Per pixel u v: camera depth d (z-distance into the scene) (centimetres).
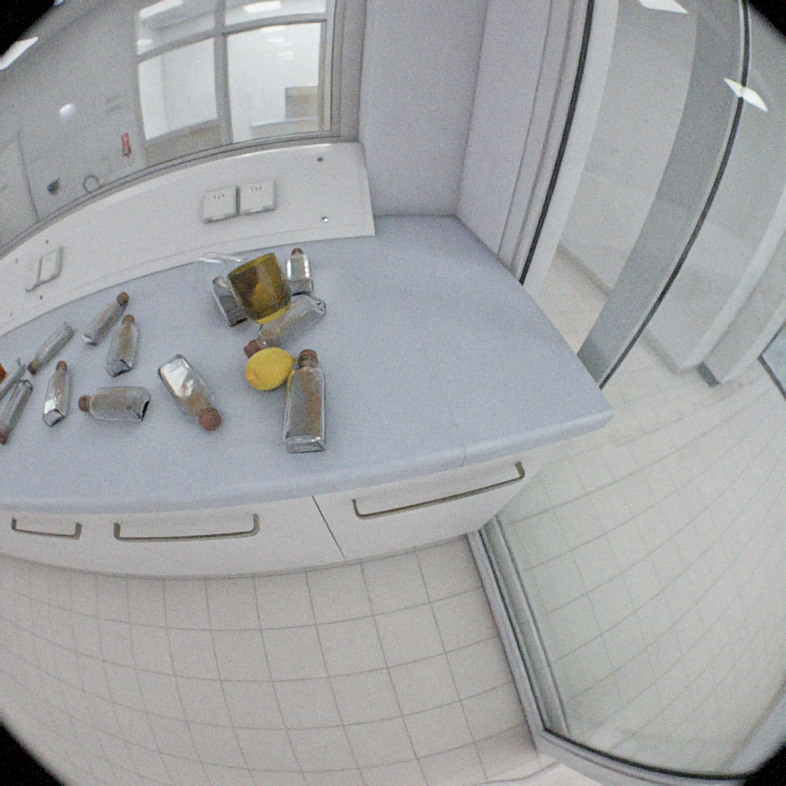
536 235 56.0
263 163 60.9
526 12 26.9
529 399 42.1
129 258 55.3
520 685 74.3
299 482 33.0
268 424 36.8
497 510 83.5
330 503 48.2
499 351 47.5
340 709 70.1
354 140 71.5
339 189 65.6
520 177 51.8
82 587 74.1
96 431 32.7
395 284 56.4
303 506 46.9
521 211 54.9
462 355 46.3
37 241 44.8
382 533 71.2
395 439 37.0
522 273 63.2
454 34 40.7
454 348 47.1
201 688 65.1
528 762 53.7
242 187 58.4
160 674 63.5
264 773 46.1
